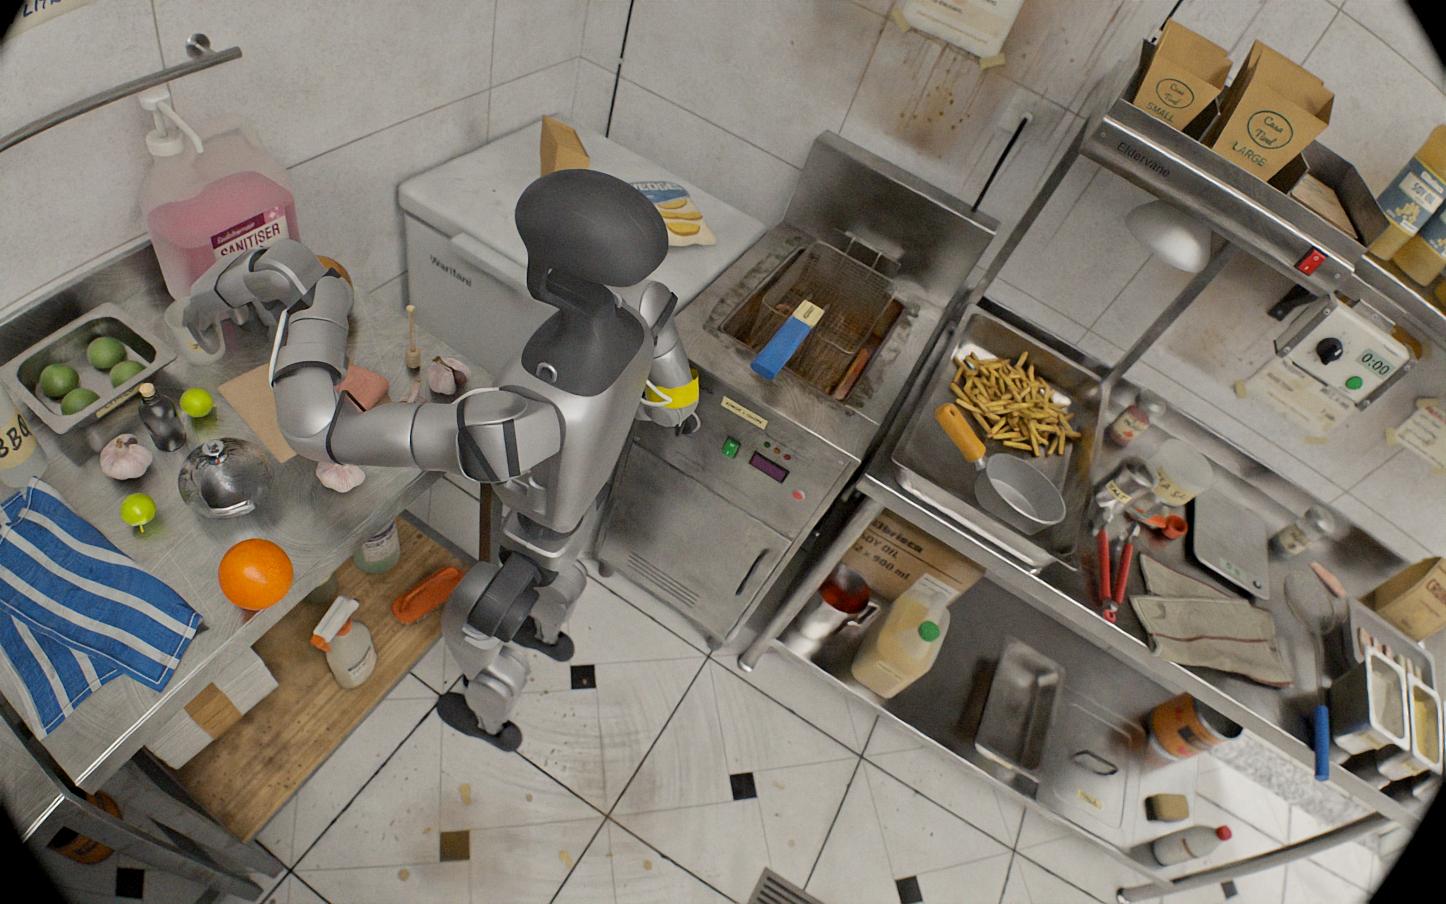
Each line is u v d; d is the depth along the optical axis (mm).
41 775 551
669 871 1420
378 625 1285
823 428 1131
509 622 986
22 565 664
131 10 721
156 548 729
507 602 985
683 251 1393
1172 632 1061
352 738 1419
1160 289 1289
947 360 1264
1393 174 975
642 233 621
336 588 1307
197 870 902
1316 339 829
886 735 1743
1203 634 1069
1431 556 1275
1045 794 1525
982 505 1127
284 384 669
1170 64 754
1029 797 1518
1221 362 1306
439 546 1421
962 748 1558
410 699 1504
